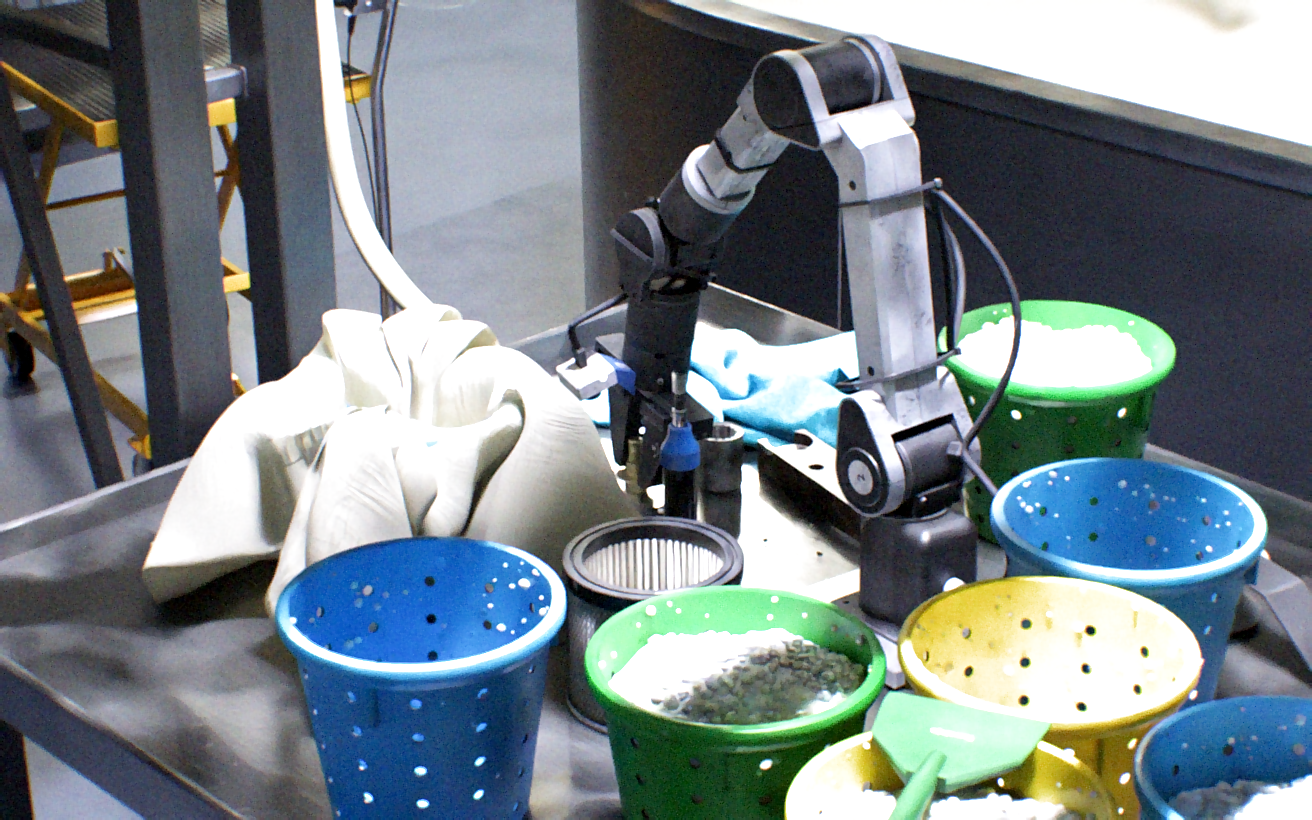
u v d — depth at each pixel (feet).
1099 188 10.176
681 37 11.703
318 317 7.733
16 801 6.924
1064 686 5.759
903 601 6.406
